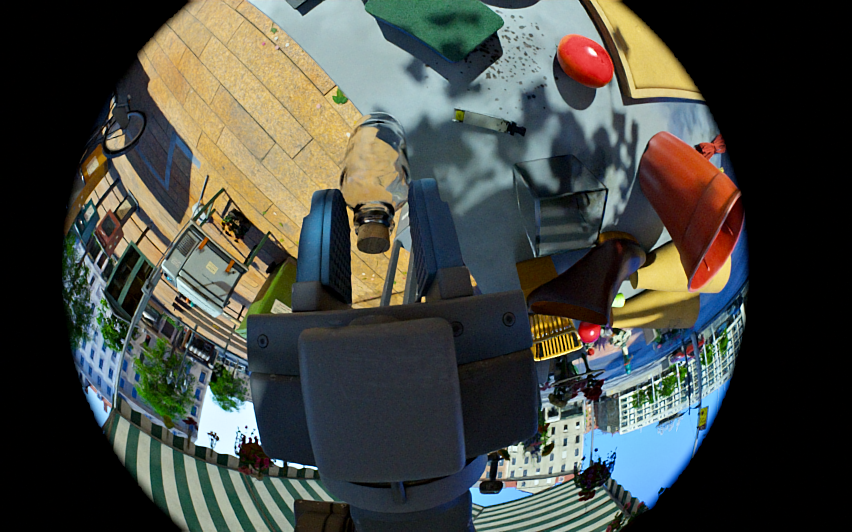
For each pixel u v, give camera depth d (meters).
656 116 0.070
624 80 0.064
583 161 0.170
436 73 0.140
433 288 0.082
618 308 0.352
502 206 0.247
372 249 0.097
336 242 0.084
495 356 0.057
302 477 1.438
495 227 0.274
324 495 1.275
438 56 0.125
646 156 0.115
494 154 0.197
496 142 0.186
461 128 0.182
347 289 0.099
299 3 0.062
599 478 0.530
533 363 0.056
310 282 0.069
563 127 0.150
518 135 0.173
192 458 0.596
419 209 0.082
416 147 0.206
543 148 0.176
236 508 0.431
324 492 1.336
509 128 0.162
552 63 0.100
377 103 0.170
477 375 0.055
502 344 0.058
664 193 0.099
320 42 0.112
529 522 0.717
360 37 0.112
